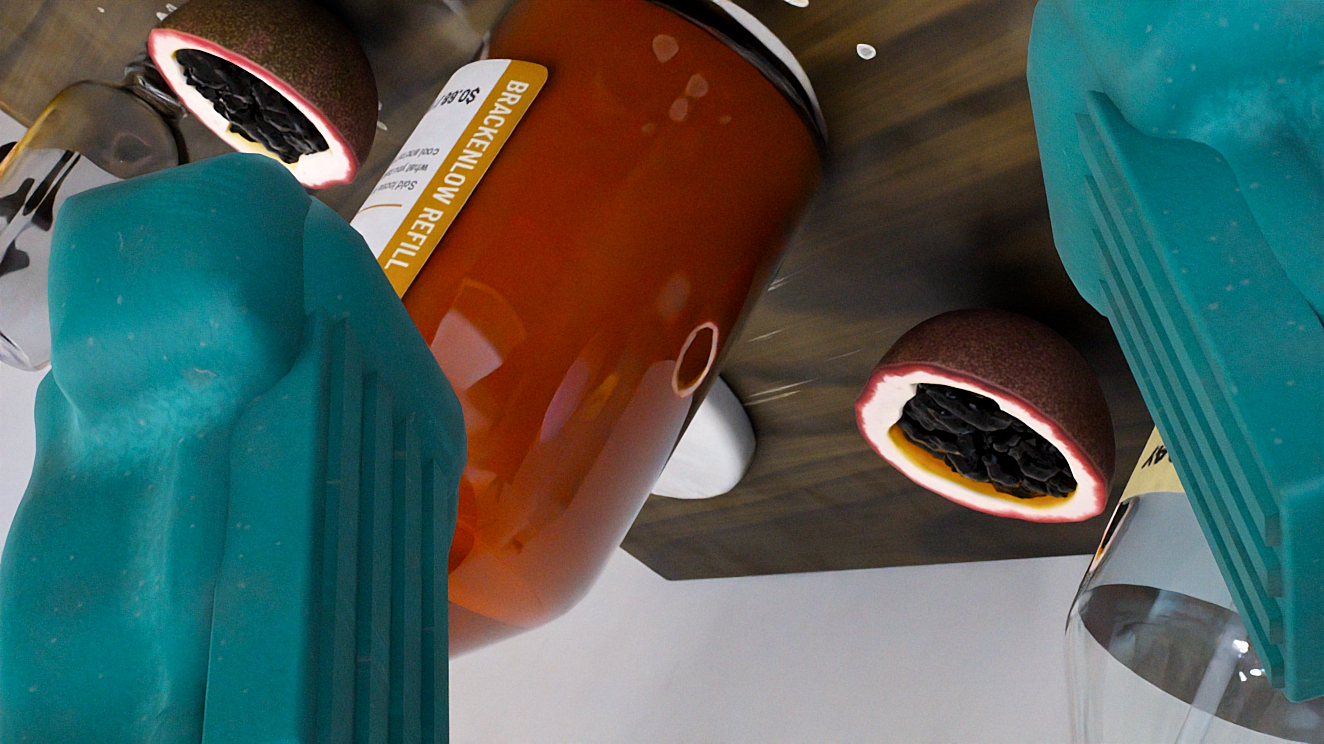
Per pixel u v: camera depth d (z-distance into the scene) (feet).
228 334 0.355
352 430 0.368
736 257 1.235
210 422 0.361
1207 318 0.318
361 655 0.348
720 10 1.235
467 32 1.439
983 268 1.351
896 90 1.211
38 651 0.346
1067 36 0.358
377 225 1.200
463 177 1.188
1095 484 1.318
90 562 0.355
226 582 0.338
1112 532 1.077
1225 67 0.335
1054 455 1.330
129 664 0.341
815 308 1.545
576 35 1.228
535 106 1.206
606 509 1.182
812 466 1.852
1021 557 1.784
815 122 1.283
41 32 1.898
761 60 1.243
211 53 1.444
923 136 1.242
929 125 1.227
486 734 2.709
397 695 0.361
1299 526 0.300
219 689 0.324
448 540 0.434
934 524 1.821
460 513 1.119
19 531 0.365
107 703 0.338
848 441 1.752
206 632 0.334
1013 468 1.368
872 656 1.936
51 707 0.340
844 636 2.012
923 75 1.182
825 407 1.711
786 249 1.300
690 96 1.214
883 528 1.900
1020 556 1.781
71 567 0.355
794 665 2.064
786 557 2.134
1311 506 0.296
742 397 1.790
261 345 0.358
